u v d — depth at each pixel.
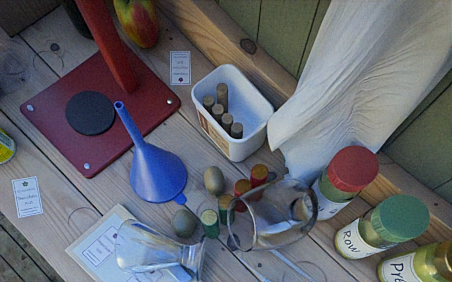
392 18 0.150
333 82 0.174
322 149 0.256
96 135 0.358
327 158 0.262
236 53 0.340
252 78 0.348
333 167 0.246
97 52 0.383
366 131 0.237
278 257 0.331
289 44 0.302
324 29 0.178
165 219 0.342
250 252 0.333
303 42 0.288
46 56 0.390
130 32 0.363
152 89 0.372
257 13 0.310
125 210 0.335
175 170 0.327
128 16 0.347
